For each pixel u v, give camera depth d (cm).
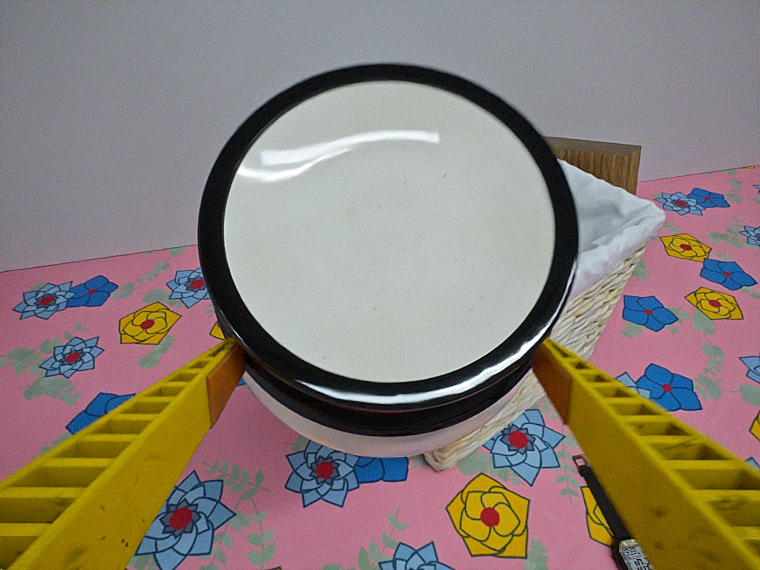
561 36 67.1
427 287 15.1
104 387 54.5
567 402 12.8
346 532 42.7
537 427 50.4
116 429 10.4
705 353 57.7
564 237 14.6
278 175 15.9
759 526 7.1
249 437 49.7
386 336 14.4
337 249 15.5
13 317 63.0
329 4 57.9
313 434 18.2
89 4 52.4
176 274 69.3
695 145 85.5
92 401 53.1
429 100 16.6
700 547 7.4
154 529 43.0
